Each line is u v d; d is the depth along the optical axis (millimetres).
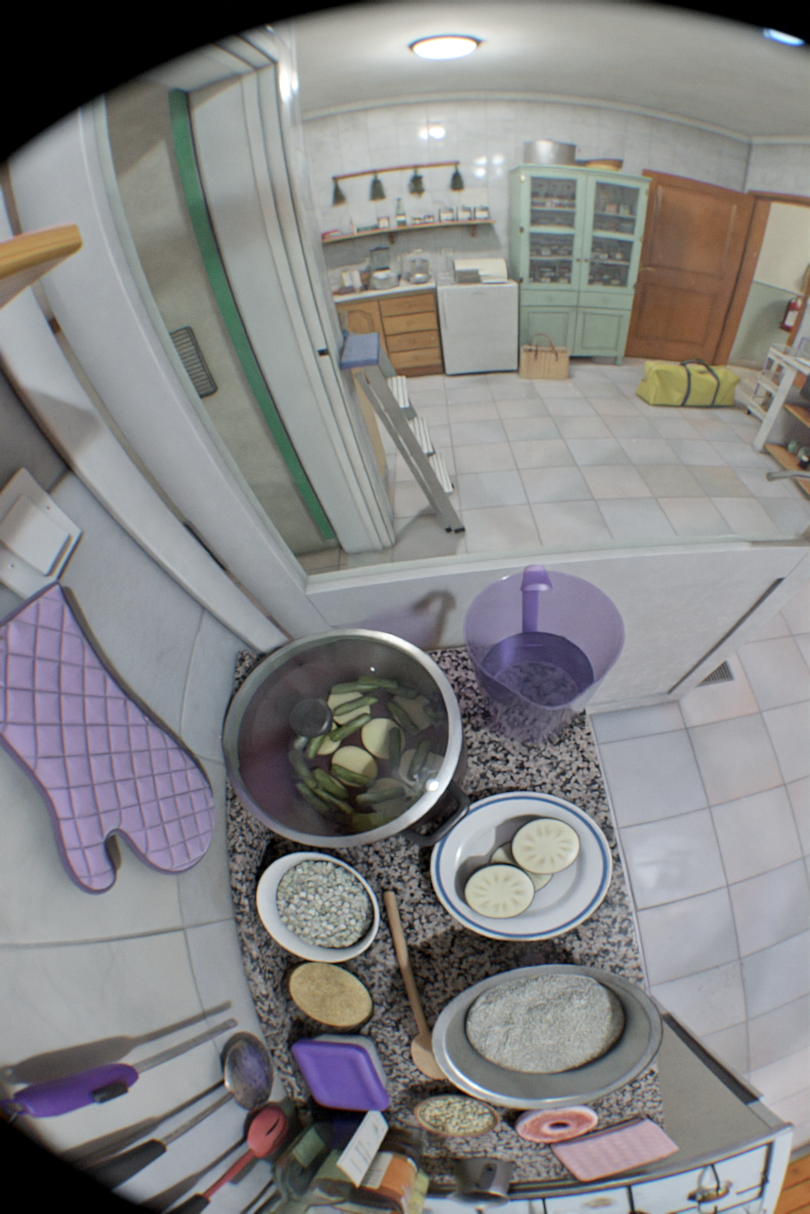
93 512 236
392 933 365
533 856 390
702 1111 255
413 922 381
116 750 219
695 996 858
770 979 852
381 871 412
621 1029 277
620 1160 145
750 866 1092
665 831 1178
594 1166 141
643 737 1346
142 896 210
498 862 398
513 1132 201
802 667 1469
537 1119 205
